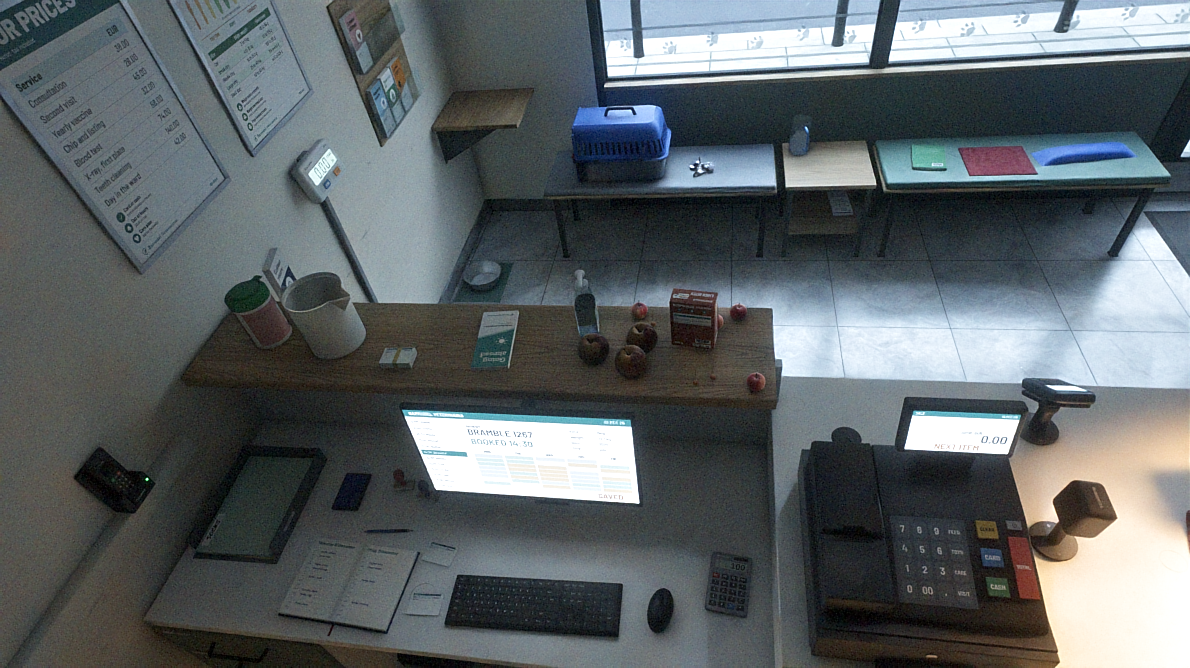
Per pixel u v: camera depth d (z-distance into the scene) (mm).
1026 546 1243
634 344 1651
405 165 3129
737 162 3446
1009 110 3357
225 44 1988
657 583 1638
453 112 3464
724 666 1487
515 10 3316
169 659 1848
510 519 1811
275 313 1832
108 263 1635
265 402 2113
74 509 1565
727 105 3549
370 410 2060
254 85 2113
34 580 1479
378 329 1875
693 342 1671
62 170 1506
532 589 1644
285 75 2259
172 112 1805
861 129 3538
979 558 1253
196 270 1906
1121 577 1349
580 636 1570
